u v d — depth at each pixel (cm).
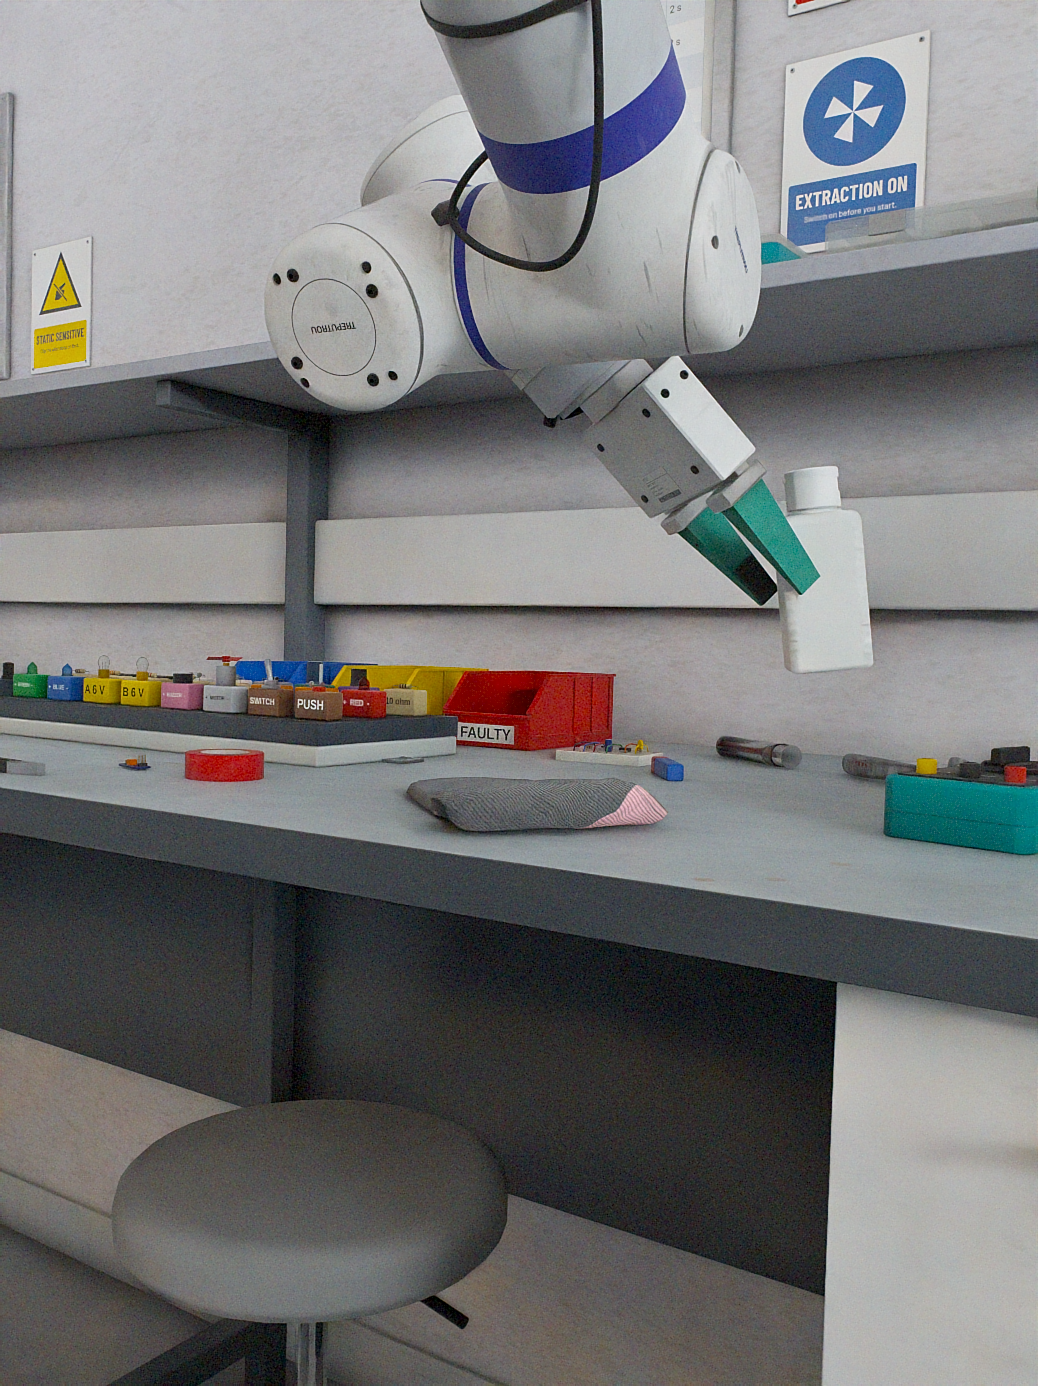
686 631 139.9
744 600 131.6
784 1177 130.2
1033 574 115.6
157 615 189.0
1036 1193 51.8
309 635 165.4
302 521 164.6
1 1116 213.2
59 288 200.2
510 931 149.0
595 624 146.4
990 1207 52.8
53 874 197.7
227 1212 97.3
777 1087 130.4
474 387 145.5
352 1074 163.3
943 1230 53.9
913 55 124.5
